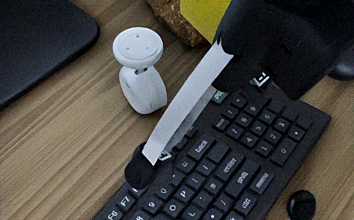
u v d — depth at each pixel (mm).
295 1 251
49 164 575
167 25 684
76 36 659
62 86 637
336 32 257
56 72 648
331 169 588
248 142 579
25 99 623
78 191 558
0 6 684
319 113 612
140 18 708
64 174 569
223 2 278
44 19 674
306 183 577
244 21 266
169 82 648
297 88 281
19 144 588
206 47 684
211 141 577
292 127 599
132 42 548
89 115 614
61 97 627
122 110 621
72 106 620
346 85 658
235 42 278
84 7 715
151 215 529
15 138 592
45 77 630
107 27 696
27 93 628
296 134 588
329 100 644
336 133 616
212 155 567
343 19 261
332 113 632
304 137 592
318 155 598
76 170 572
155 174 397
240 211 532
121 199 533
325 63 254
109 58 665
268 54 282
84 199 553
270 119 598
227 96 618
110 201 536
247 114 605
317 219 553
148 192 544
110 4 720
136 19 707
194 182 548
